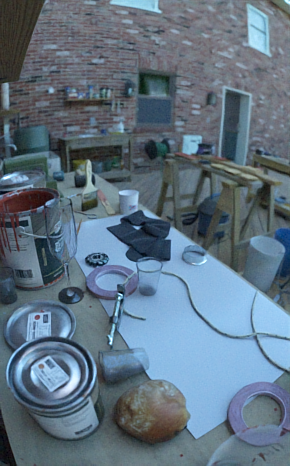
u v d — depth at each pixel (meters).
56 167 2.145
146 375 0.371
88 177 0.908
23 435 0.250
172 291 0.560
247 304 0.518
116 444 0.260
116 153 4.552
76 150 4.158
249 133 5.937
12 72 0.526
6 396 0.304
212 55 4.391
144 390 0.289
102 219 0.887
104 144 3.882
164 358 0.400
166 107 4.598
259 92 5.473
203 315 0.485
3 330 0.428
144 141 4.701
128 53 3.677
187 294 0.552
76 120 3.901
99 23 3.141
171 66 4.158
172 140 4.985
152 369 0.380
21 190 0.583
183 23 3.733
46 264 0.533
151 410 0.261
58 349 0.279
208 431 0.274
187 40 3.981
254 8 4.093
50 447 0.242
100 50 3.437
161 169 4.694
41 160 1.230
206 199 2.502
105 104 3.998
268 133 6.304
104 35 3.312
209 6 3.682
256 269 1.805
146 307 0.514
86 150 4.247
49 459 0.224
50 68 3.233
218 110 5.157
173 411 0.264
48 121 3.678
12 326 0.436
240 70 4.888
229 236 2.719
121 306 0.477
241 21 4.170
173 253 0.702
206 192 4.075
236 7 3.899
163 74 4.253
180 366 0.385
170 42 3.872
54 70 3.284
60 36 2.996
